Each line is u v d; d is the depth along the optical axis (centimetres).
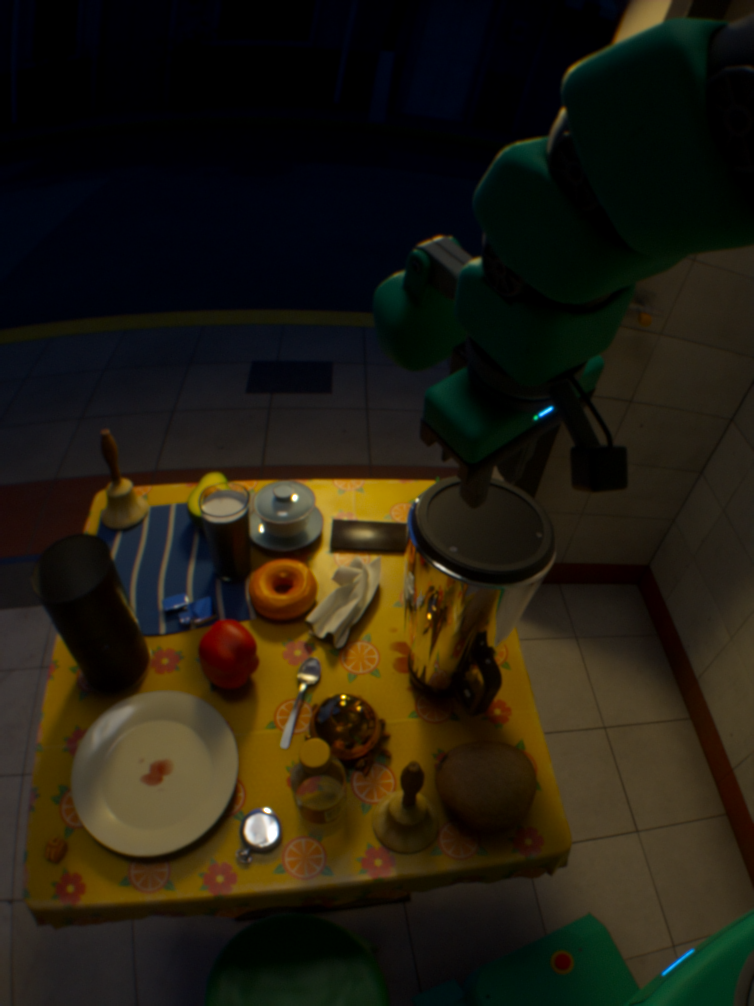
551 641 193.9
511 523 64.9
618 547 200.2
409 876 70.0
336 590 84.9
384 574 92.5
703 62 11.7
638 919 153.6
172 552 82.1
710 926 158.3
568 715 180.9
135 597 76.2
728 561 171.4
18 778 117.4
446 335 36.8
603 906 152.8
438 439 34.4
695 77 12.0
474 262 25.6
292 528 86.5
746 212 14.8
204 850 63.0
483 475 40.1
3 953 96.4
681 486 182.4
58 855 55.2
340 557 91.7
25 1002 93.5
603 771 174.4
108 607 58.0
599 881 156.2
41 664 134.2
